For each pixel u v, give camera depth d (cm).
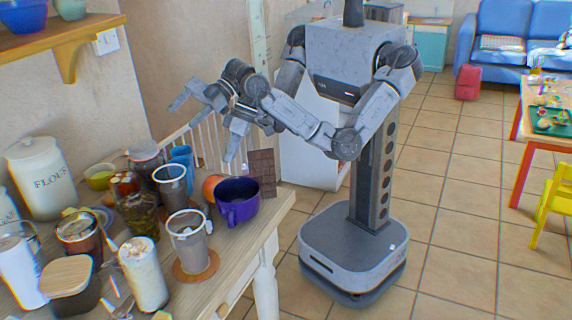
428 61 435.6
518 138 307.8
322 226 193.1
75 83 120.8
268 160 104.8
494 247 210.8
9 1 85.5
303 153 254.2
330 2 242.8
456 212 236.8
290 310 183.7
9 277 76.2
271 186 109.3
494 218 230.4
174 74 241.7
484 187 256.3
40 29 93.4
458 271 198.2
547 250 206.7
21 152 97.9
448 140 310.2
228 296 98.3
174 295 84.0
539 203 239.7
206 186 106.6
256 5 206.7
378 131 160.7
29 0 87.4
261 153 103.0
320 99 229.6
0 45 84.8
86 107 126.0
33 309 82.1
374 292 176.4
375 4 142.4
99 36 122.5
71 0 100.4
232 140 107.1
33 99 109.7
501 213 233.8
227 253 93.9
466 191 253.7
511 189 253.0
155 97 258.6
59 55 111.2
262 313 128.5
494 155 288.4
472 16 403.8
